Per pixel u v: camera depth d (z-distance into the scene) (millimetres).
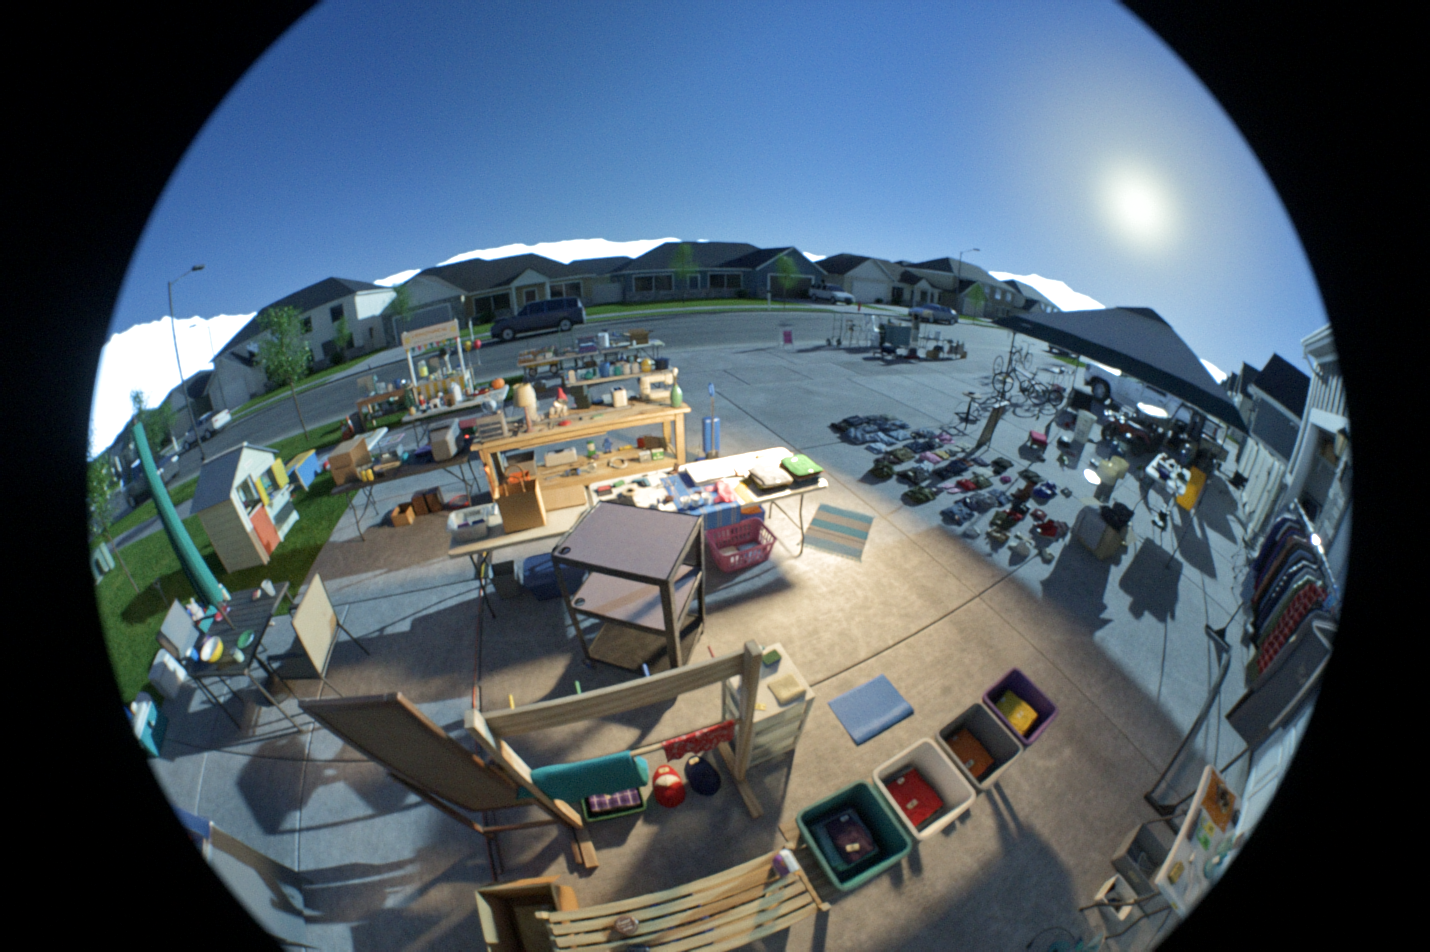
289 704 1630
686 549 2045
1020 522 3941
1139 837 803
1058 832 1170
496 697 2220
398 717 735
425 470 3530
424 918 822
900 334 13547
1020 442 6100
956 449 5602
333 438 6694
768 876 932
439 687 2199
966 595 3032
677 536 2115
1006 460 5283
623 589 2290
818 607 3033
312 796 1133
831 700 2304
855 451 5527
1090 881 781
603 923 747
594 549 2008
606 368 6145
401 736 784
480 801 1221
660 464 4718
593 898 1209
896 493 4528
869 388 8452
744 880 922
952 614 2864
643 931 738
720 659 1234
